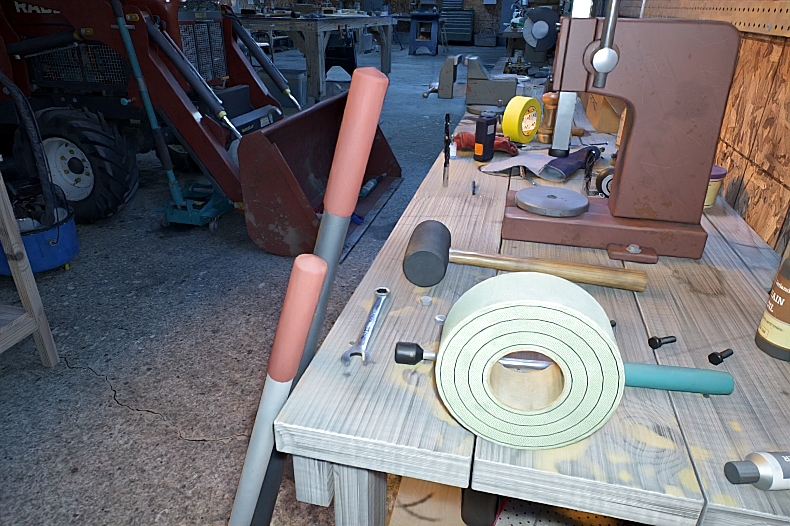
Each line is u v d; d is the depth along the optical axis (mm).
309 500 560
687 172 800
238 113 3174
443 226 784
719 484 438
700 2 1321
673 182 811
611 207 874
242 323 2069
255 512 717
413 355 562
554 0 5481
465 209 1010
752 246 875
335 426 490
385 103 6590
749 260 826
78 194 2893
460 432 486
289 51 12989
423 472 477
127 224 2949
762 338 603
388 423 494
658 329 646
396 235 892
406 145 4680
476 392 450
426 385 544
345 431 484
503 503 985
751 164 989
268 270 2477
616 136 1597
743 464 425
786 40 911
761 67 995
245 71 3362
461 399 456
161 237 2790
